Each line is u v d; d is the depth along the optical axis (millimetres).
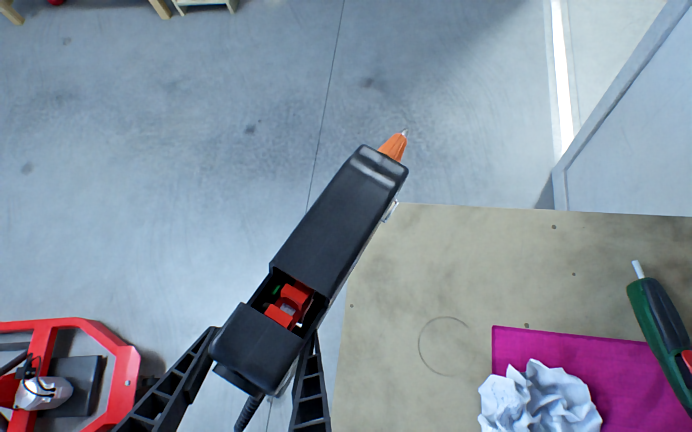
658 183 754
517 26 1623
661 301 424
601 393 439
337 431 464
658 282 437
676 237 492
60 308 1435
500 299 494
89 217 1573
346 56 1698
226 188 1529
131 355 1230
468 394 459
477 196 1363
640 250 492
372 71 1645
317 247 149
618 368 446
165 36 1921
